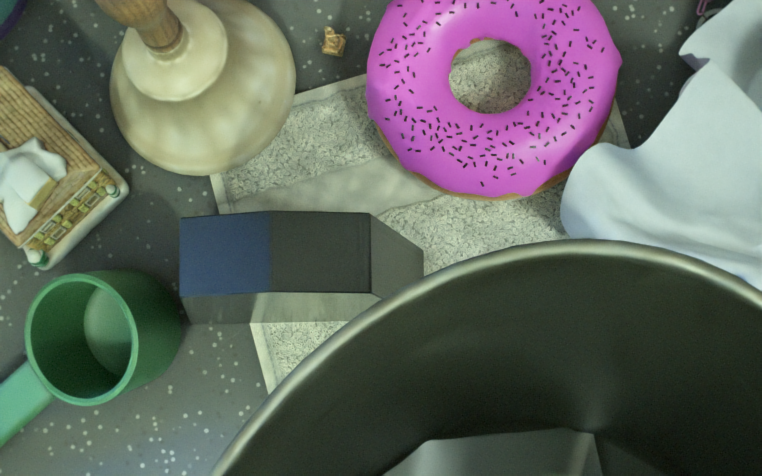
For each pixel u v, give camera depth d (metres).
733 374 0.461
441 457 0.595
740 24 0.703
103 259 0.731
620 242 0.412
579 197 0.672
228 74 0.690
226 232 0.615
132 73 0.683
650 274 0.419
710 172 0.661
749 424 0.488
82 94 0.742
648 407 0.544
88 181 0.686
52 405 0.723
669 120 0.646
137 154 0.736
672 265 0.411
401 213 0.719
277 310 0.667
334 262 0.613
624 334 0.476
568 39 0.688
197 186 0.732
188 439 0.717
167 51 0.664
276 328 0.716
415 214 0.719
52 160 0.672
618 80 0.724
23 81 0.745
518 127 0.684
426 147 0.688
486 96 0.724
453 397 0.543
